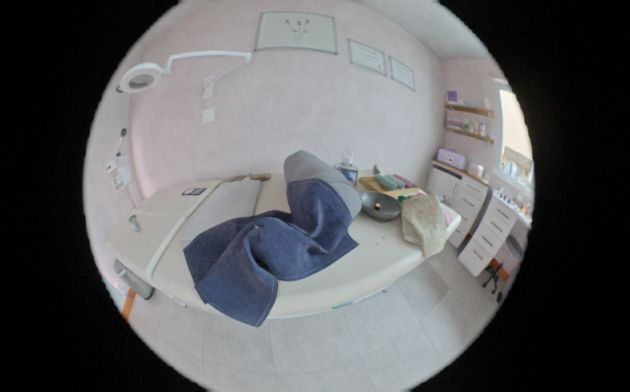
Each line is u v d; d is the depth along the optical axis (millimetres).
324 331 413
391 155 934
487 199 440
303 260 201
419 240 238
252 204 411
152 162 511
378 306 510
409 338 210
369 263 221
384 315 437
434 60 511
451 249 696
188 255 193
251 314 134
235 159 718
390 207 392
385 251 243
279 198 486
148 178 535
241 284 161
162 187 619
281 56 502
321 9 302
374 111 757
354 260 234
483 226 327
